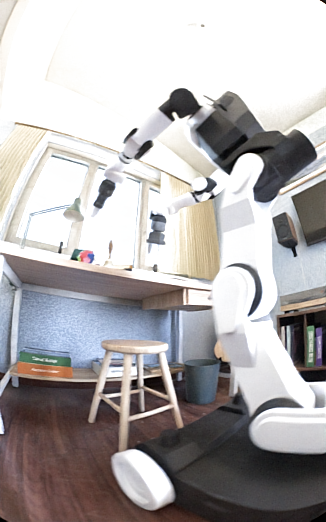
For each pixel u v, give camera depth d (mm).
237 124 477
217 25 726
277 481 101
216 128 528
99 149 1751
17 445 264
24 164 1182
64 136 1544
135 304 1407
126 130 2086
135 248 1768
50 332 1072
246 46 873
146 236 1767
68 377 813
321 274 1218
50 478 177
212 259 2116
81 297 1197
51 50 1036
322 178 1249
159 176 2130
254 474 151
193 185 866
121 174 919
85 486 192
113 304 1395
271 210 1790
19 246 964
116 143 1914
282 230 1434
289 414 203
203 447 287
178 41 1039
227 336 380
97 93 1818
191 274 1873
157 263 1746
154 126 607
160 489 160
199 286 954
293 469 115
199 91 1589
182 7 571
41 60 1049
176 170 2364
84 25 798
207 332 1836
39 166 1376
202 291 990
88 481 219
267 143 408
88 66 1422
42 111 1446
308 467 95
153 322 1537
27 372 691
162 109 561
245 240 443
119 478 230
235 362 372
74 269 656
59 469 235
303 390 259
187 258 1917
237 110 474
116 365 999
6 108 1135
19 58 659
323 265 1213
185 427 401
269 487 93
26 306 1030
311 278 1299
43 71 1320
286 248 1581
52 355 833
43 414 562
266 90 1277
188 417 726
